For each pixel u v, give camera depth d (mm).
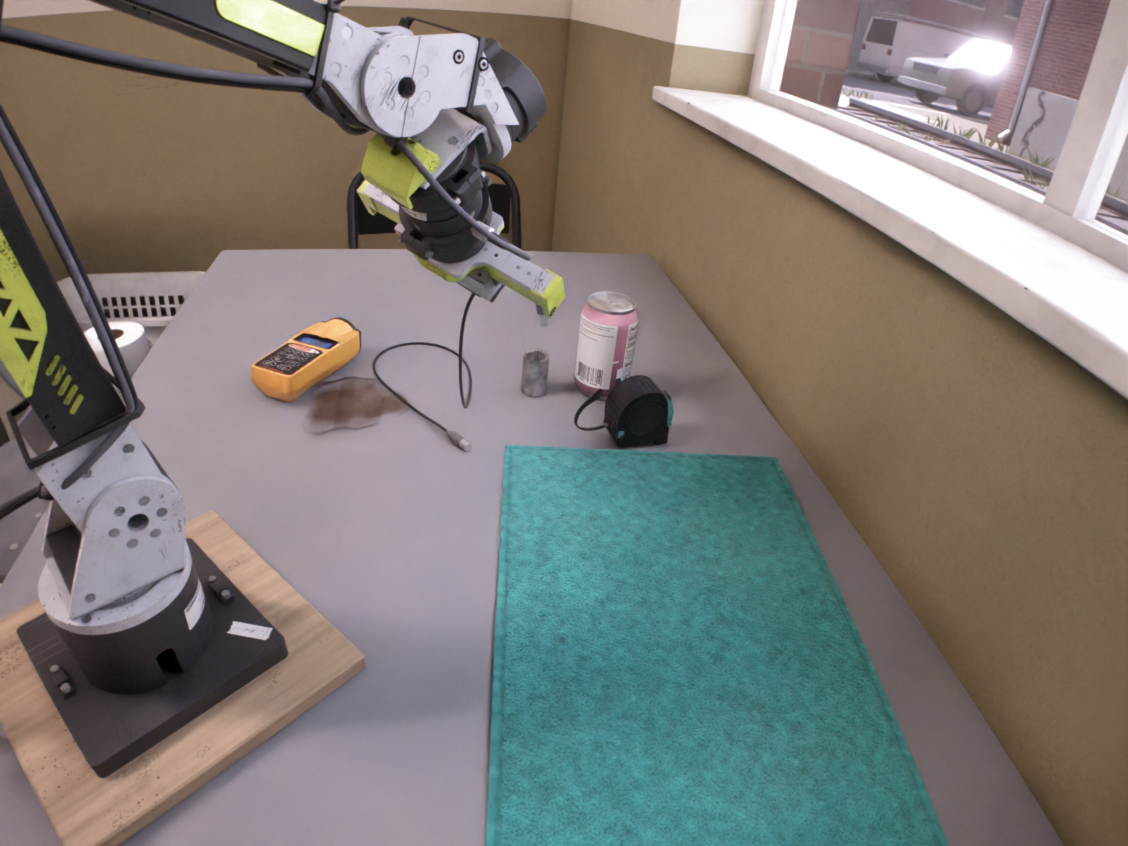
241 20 274
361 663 450
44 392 284
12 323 261
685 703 452
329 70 320
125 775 353
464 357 839
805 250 742
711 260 1006
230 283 971
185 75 264
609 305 731
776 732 437
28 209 1955
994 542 478
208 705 397
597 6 1626
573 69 1935
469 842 364
